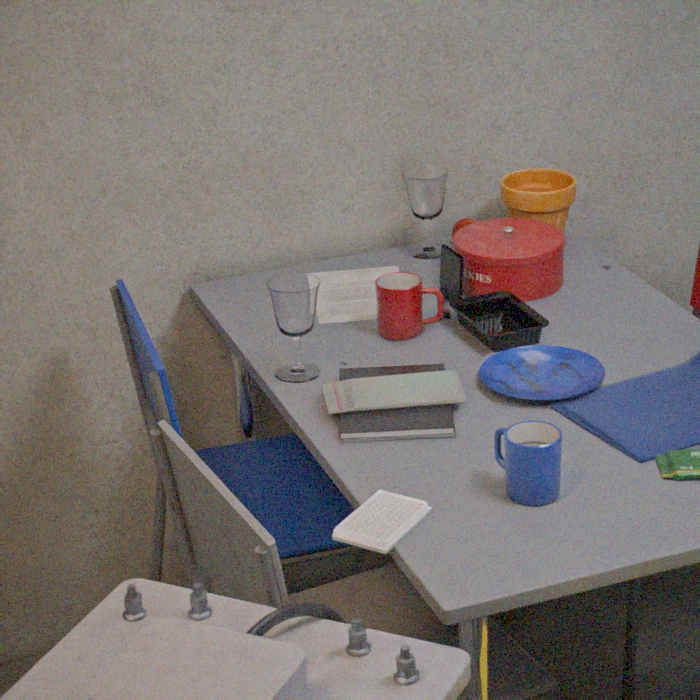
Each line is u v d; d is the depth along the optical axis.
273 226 3.240
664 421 2.601
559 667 3.298
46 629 3.401
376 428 2.596
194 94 3.087
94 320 3.185
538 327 2.856
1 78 2.954
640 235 3.539
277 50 3.110
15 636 3.382
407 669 1.831
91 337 3.196
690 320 2.947
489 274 3.035
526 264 3.019
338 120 3.204
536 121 3.352
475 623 2.266
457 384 2.694
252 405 3.248
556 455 2.376
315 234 3.277
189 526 2.560
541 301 3.051
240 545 2.316
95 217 3.110
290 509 2.984
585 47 3.328
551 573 2.241
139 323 2.840
